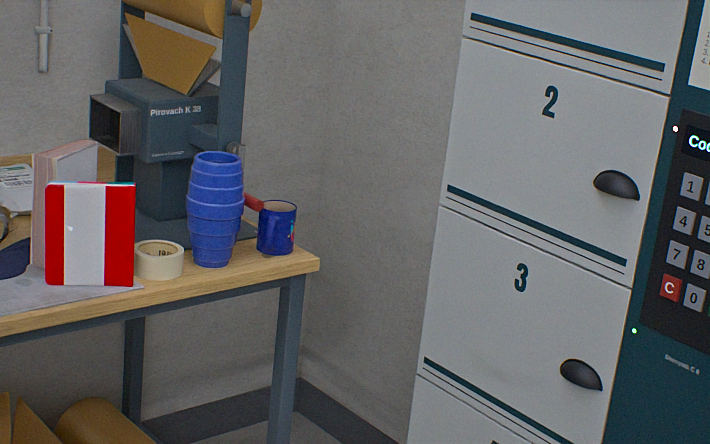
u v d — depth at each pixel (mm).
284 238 2474
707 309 1964
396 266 3234
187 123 2499
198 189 2305
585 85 2103
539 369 2286
